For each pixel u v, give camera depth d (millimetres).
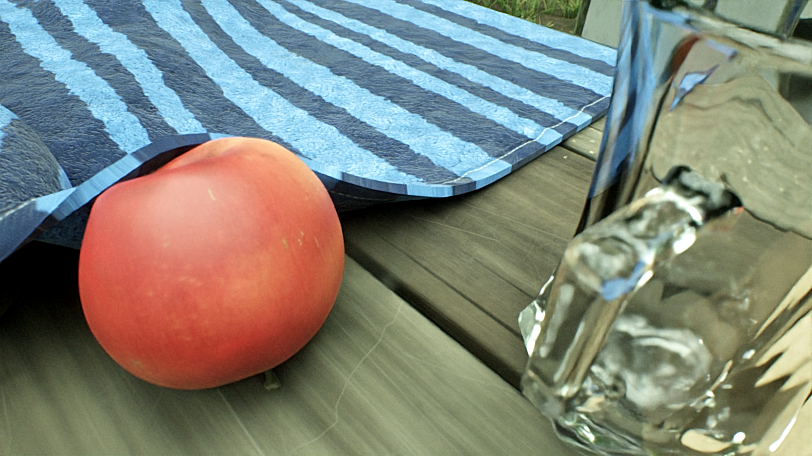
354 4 361
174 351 100
